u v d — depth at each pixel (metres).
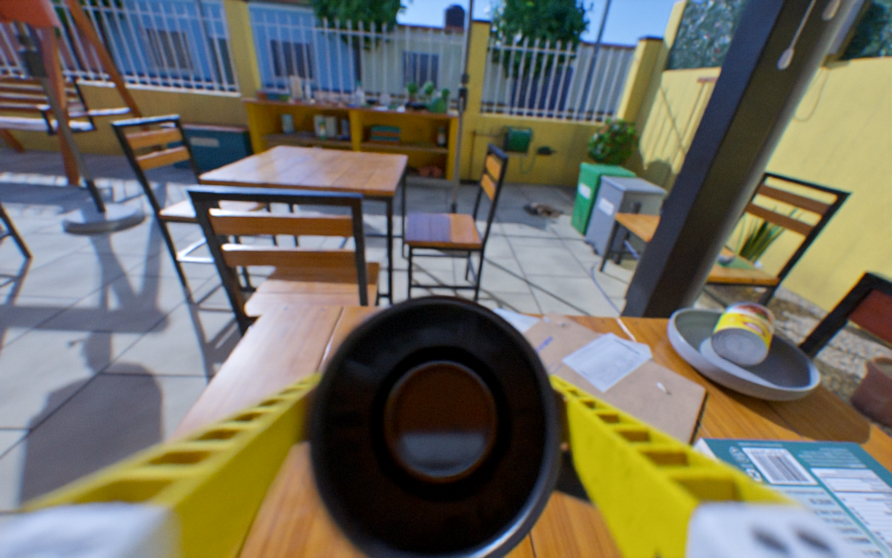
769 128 0.807
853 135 2.107
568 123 4.365
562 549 0.333
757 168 0.869
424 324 0.140
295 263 0.909
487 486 0.147
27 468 1.011
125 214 2.546
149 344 1.493
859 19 2.123
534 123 4.352
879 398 1.387
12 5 1.849
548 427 0.101
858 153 2.078
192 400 1.259
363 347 0.124
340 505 0.096
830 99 2.239
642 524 0.065
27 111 3.424
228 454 0.066
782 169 2.522
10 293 1.733
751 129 0.807
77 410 1.189
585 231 3.049
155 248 2.269
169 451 0.068
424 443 0.180
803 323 2.050
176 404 1.239
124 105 4.105
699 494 0.062
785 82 0.759
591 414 0.089
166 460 0.068
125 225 2.508
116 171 3.764
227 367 0.505
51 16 2.007
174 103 4.111
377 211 3.248
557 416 0.100
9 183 3.166
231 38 3.807
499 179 1.509
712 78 3.188
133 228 2.515
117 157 4.306
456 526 0.115
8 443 1.071
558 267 2.473
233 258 0.882
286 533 0.328
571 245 2.861
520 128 4.377
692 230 0.934
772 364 0.589
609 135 3.883
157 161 1.698
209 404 0.447
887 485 0.361
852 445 0.402
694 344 0.622
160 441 1.113
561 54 11.156
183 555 0.055
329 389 0.110
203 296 1.835
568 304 2.040
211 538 0.062
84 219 2.410
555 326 0.649
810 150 2.342
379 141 3.950
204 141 3.906
